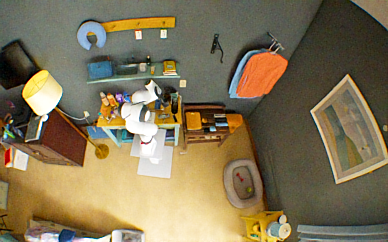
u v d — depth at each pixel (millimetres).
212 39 1214
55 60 1075
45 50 931
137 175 2003
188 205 1868
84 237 1090
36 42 812
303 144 1293
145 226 1656
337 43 726
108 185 1867
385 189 317
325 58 904
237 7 932
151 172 2039
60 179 1752
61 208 1528
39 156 1487
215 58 1413
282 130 1655
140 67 1268
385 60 318
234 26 1094
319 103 1046
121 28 993
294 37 1136
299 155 1346
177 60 1401
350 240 403
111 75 1252
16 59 756
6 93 1127
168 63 1332
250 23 1059
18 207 1243
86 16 823
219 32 1150
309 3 769
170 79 1623
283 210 1486
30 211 1311
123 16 919
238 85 1490
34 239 672
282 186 1586
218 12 979
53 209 1479
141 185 1939
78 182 1799
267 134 1984
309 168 1179
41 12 606
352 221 529
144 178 1995
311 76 1123
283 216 1255
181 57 1373
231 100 2072
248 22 1051
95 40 1042
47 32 789
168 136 2107
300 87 1301
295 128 1422
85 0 703
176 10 948
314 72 1075
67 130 1612
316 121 1096
